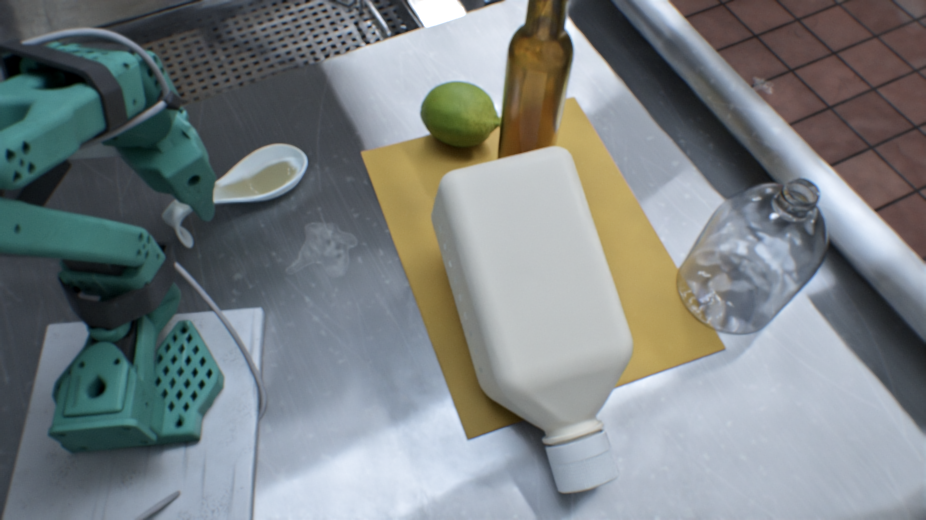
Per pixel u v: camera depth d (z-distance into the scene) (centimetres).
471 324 46.4
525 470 48.3
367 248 57.4
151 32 89.4
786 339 53.8
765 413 50.7
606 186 60.9
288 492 47.3
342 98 65.9
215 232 57.9
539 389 42.7
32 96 34.9
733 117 58.9
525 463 48.5
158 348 49.5
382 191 60.2
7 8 88.1
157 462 47.0
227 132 63.5
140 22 88.3
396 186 60.5
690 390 51.5
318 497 47.1
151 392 45.1
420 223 58.5
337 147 62.8
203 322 52.4
